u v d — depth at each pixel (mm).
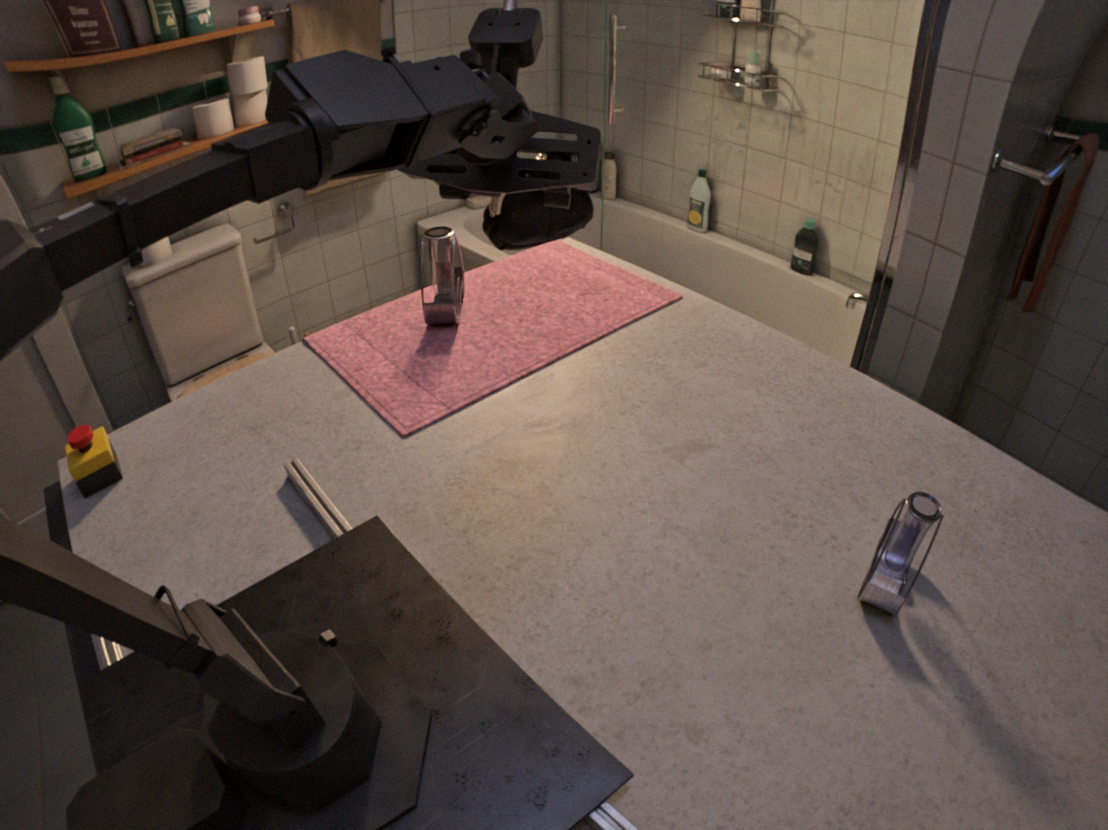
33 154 1264
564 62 2323
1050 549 623
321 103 267
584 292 1110
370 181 2071
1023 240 1345
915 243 960
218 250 1632
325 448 795
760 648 562
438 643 545
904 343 1061
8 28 1144
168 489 729
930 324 1002
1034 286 1126
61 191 1352
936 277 955
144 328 1587
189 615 341
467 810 421
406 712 480
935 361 1049
